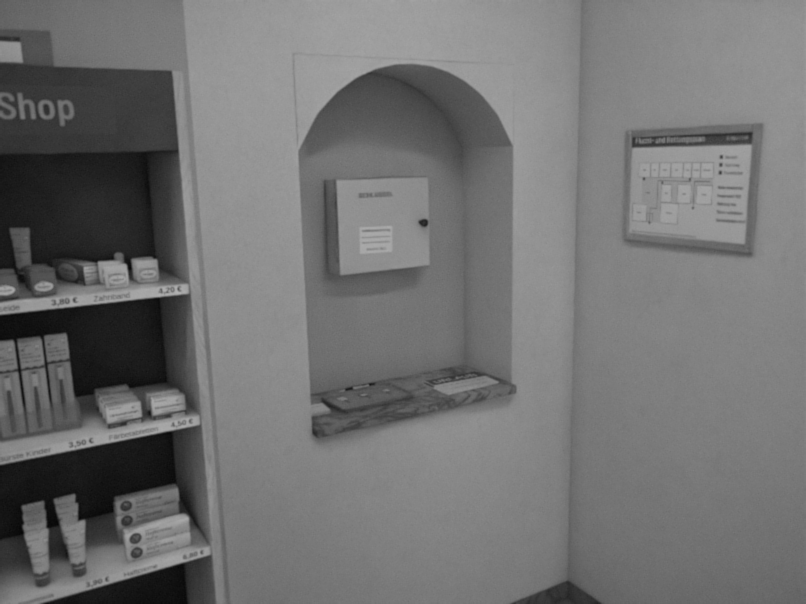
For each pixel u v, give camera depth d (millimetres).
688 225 2165
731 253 2061
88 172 1748
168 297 1792
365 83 2387
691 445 2261
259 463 2110
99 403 1664
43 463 1803
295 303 2085
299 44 1969
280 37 1940
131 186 1801
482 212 2564
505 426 2558
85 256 1775
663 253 2263
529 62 2357
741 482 2124
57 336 1590
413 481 2397
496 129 2387
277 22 1930
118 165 1779
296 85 1983
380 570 2388
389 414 2271
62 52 1692
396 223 2430
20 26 1643
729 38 1986
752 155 1957
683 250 2198
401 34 2115
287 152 2001
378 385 2512
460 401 2402
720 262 2094
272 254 2027
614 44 2328
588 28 2413
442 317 2691
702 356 2186
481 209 2567
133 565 1654
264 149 1968
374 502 2333
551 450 2689
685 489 2302
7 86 1365
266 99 1949
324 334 2460
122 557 1689
